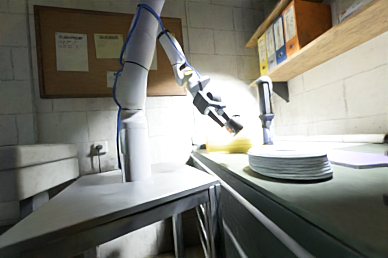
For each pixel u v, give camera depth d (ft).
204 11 3.790
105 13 3.197
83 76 3.100
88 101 3.139
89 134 3.122
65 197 1.017
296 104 3.386
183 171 1.481
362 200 0.561
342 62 2.437
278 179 0.875
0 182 1.621
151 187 1.070
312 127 3.050
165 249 3.378
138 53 1.312
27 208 1.980
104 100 3.207
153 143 3.401
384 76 1.980
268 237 0.773
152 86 3.402
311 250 0.524
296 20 2.352
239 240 1.159
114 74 3.228
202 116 3.681
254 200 0.882
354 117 2.341
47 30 2.987
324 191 0.665
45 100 2.971
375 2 1.445
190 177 1.242
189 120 3.605
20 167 1.721
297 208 0.560
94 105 3.161
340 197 0.598
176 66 1.802
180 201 0.959
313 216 0.496
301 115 3.281
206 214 1.154
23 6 2.945
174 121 3.524
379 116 2.060
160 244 3.358
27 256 0.580
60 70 3.011
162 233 3.376
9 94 2.846
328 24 2.502
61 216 0.741
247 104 3.969
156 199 0.868
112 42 3.244
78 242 0.667
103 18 3.224
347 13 1.727
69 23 3.077
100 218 0.713
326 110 2.749
